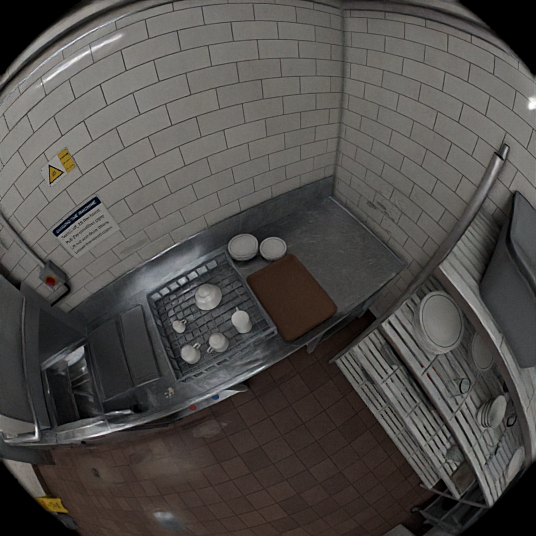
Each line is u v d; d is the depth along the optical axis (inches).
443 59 10.68
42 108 9.13
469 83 10.20
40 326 27.57
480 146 15.66
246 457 48.99
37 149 12.76
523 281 7.16
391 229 44.10
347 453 46.69
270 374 65.04
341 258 46.06
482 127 13.36
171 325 39.85
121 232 33.00
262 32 17.65
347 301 40.47
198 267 43.32
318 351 67.92
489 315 12.29
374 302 63.69
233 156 35.02
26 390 11.58
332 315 39.22
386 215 43.59
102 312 41.88
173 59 16.52
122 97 17.10
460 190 23.46
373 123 32.24
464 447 13.98
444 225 29.99
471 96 11.56
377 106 28.65
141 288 44.86
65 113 12.75
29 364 15.82
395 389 36.47
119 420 28.29
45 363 32.84
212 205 40.87
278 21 16.34
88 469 35.16
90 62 9.48
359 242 48.15
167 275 46.99
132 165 25.94
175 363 35.03
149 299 39.99
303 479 42.92
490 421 12.99
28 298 22.04
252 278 44.74
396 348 27.71
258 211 48.24
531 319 6.69
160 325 39.38
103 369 34.44
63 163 17.67
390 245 46.79
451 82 12.87
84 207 24.86
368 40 18.19
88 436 24.45
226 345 36.36
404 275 46.39
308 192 52.02
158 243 39.89
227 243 50.58
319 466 45.28
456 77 11.39
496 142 12.48
